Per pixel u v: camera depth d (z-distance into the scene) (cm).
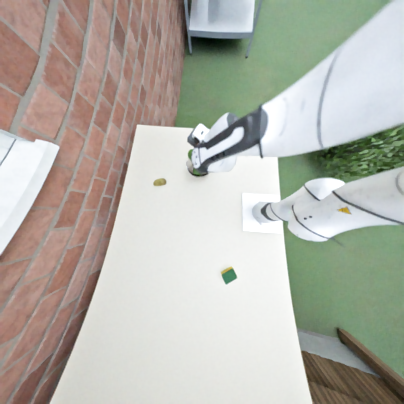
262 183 73.5
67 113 52.0
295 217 33.9
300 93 13.0
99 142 63.9
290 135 14.6
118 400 53.7
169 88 148.6
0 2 42.5
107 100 67.8
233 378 54.2
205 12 187.6
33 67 45.3
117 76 74.3
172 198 71.5
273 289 60.7
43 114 46.1
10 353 48.2
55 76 49.5
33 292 48.4
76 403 54.1
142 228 67.6
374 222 22.2
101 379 54.9
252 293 60.3
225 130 19.9
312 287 129.5
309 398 53.7
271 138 15.8
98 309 59.5
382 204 19.4
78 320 65.2
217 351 55.7
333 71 11.1
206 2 190.9
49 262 50.4
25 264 45.4
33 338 51.8
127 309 59.2
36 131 44.8
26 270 46.0
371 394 94.7
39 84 46.0
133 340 56.8
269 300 59.7
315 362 100.8
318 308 125.8
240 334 56.9
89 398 54.1
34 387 56.6
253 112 15.6
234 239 66.1
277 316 58.4
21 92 42.7
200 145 27.6
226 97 187.9
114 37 73.9
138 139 80.9
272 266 63.0
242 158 77.4
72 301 60.8
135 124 90.2
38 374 56.5
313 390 84.7
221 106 184.2
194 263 63.4
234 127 18.1
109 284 61.6
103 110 65.7
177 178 74.4
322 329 122.5
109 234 74.6
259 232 66.9
